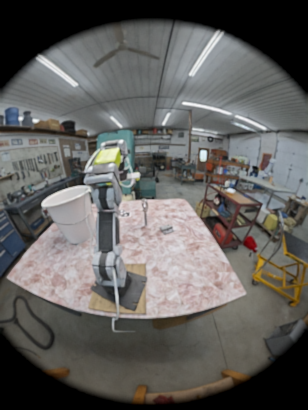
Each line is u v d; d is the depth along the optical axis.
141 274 0.360
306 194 1.907
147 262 0.422
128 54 0.775
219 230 1.323
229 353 0.310
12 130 0.804
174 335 0.563
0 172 0.774
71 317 0.611
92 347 0.416
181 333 0.571
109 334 0.553
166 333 0.585
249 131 4.424
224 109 2.852
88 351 0.374
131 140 1.150
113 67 1.082
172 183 4.636
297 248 0.474
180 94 2.401
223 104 2.472
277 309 0.444
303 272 0.348
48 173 2.140
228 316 0.612
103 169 0.251
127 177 0.478
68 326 0.522
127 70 1.258
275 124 2.218
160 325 0.651
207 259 0.412
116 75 1.378
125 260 0.430
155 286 0.328
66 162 2.865
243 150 5.456
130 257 0.445
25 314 0.417
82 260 0.413
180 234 0.569
